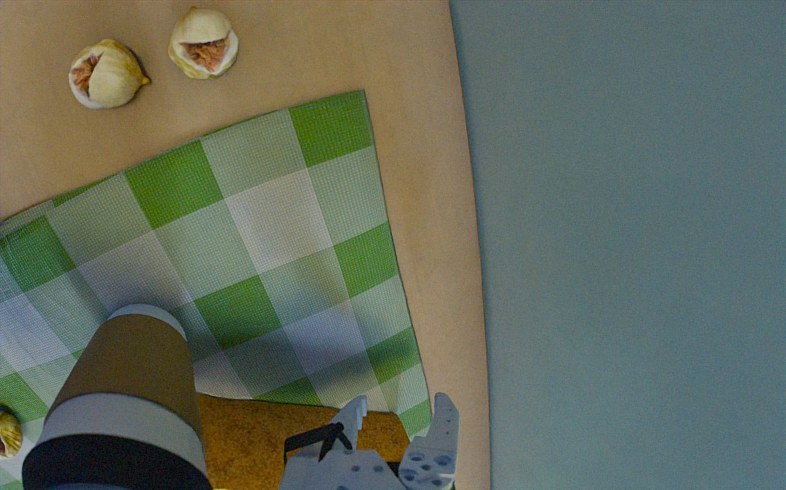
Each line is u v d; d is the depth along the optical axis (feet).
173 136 0.476
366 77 0.558
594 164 0.442
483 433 1.128
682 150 0.320
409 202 0.678
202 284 0.569
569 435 0.709
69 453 0.244
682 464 0.423
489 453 1.214
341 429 0.473
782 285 0.253
